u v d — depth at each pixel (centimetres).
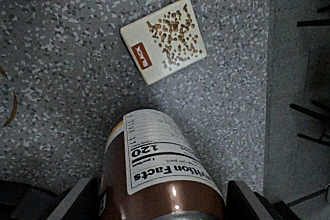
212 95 18.2
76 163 17.3
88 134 16.5
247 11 15.9
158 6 14.1
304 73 134.3
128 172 8.5
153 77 15.3
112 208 7.4
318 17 119.8
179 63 15.4
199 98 17.9
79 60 14.1
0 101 13.9
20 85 13.8
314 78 138.4
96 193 9.2
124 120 13.7
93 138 16.8
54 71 14.0
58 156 16.6
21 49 13.0
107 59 14.6
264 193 177.1
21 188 16.2
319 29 123.4
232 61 17.3
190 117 18.5
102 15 13.4
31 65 13.5
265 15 16.4
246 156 22.6
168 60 15.1
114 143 11.7
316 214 217.7
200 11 14.9
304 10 115.5
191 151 10.9
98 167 18.1
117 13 13.6
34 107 14.6
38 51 13.3
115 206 7.4
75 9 12.9
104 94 15.5
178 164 8.6
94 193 8.9
